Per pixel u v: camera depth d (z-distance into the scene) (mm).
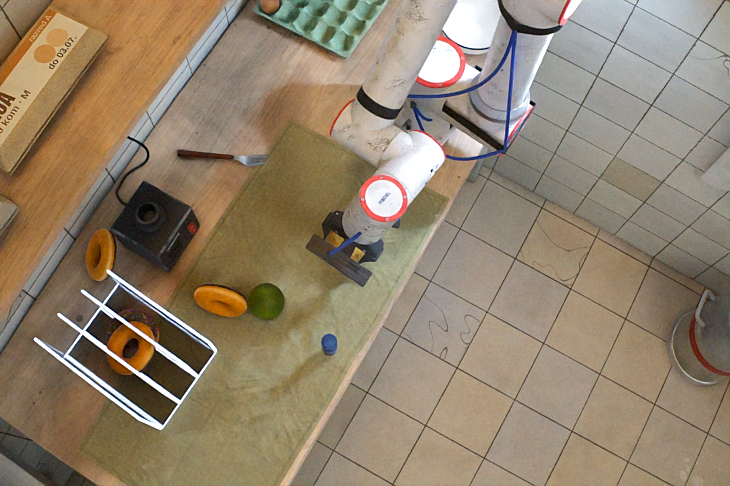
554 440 2357
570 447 2350
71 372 1542
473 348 2442
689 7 1522
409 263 1622
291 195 1665
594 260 2536
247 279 1606
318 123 1718
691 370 2343
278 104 1732
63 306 1584
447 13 1232
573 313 2480
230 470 1489
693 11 1526
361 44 1782
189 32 1140
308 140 1704
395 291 1603
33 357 1550
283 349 1563
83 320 1576
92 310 1583
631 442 2355
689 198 2127
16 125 1011
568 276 2518
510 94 1314
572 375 2419
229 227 1641
